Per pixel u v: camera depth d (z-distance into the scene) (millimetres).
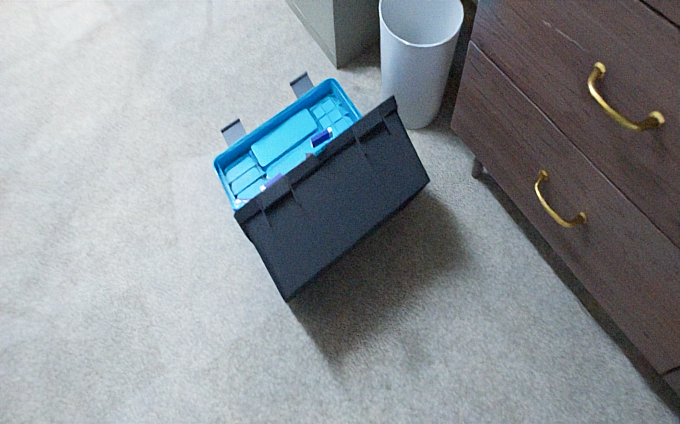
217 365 922
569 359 908
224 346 940
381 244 1038
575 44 626
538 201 842
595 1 573
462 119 951
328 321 958
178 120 1225
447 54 1008
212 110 1238
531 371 899
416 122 1165
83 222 1086
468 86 884
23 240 1068
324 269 866
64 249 1054
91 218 1091
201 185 1126
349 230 827
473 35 807
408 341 934
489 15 750
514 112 797
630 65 568
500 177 918
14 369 931
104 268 1029
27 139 1209
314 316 964
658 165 592
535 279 988
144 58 1339
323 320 960
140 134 1207
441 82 1081
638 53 552
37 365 933
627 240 692
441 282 991
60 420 883
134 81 1297
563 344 922
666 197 602
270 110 1232
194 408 885
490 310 959
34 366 932
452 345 928
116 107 1253
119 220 1086
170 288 1002
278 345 938
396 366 912
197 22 1406
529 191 853
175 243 1053
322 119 1171
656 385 881
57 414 888
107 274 1022
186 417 878
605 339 924
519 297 970
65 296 1001
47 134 1215
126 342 949
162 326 963
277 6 1431
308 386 899
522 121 788
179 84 1287
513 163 861
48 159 1176
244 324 960
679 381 722
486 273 998
